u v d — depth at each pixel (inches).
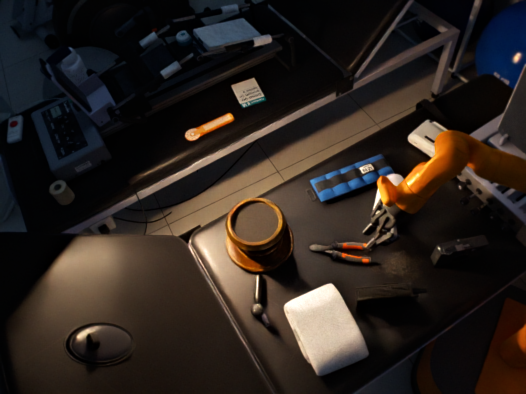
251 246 50.38
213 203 85.08
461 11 88.87
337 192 58.23
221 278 54.35
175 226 83.07
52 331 36.66
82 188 64.62
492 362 52.76
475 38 93.67
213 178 88.42
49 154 63.53
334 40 74.33
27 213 63.19
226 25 70.64
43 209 63.19
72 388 33.87
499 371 52.07
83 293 41.65
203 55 63.24
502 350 52.61
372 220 44.40
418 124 64.66
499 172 35.35
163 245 54.22
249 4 73.93
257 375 46.73
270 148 91.18
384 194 39.31
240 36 68.74
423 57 101.93
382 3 68.01
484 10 89.39
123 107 69.27
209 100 72.16
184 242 57.40
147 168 65.45
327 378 46.46
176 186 88.29
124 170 65.65
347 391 45.88
